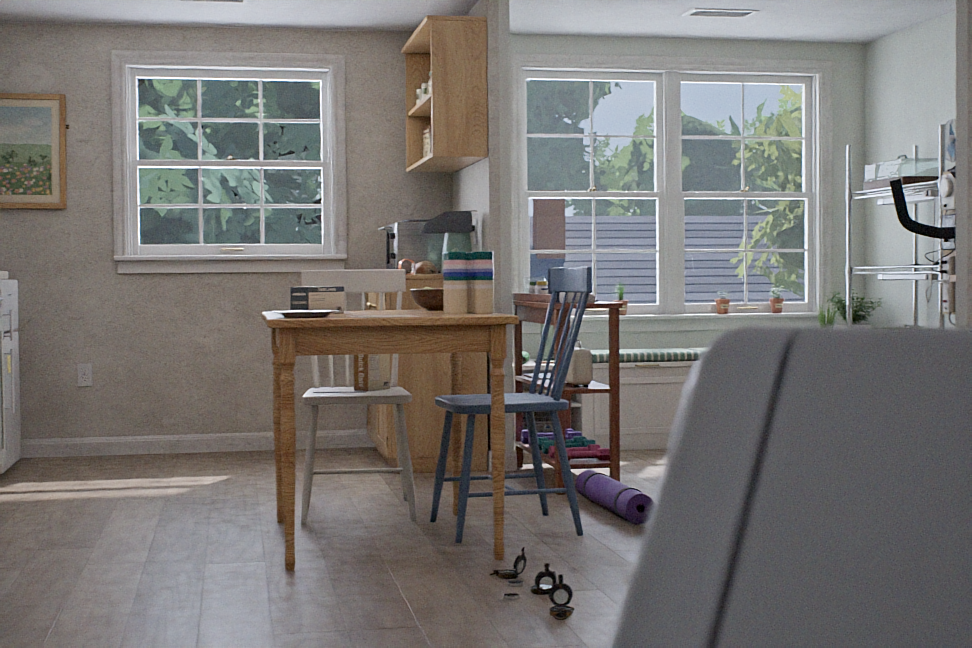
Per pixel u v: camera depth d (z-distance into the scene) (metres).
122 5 6.143
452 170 6.688
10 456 5.920
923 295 6.749
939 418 0.467
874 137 7.239
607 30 6.885
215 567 4.026
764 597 0.448
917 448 0.462
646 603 0.465
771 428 0.492
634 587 0.477
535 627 3.308
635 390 6.651
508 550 4.241
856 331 0.511
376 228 6.853
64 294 6.572
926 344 0.490
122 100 6.587
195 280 6.689
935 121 6.608
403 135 6.866
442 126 5.900
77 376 6.590
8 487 5.611
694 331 7.192
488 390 6.023
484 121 5.935
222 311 6.719
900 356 0.490
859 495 0.459
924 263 6.734
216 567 4.026
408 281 5.891
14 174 6.498
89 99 6.568
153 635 3.261
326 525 4.696
